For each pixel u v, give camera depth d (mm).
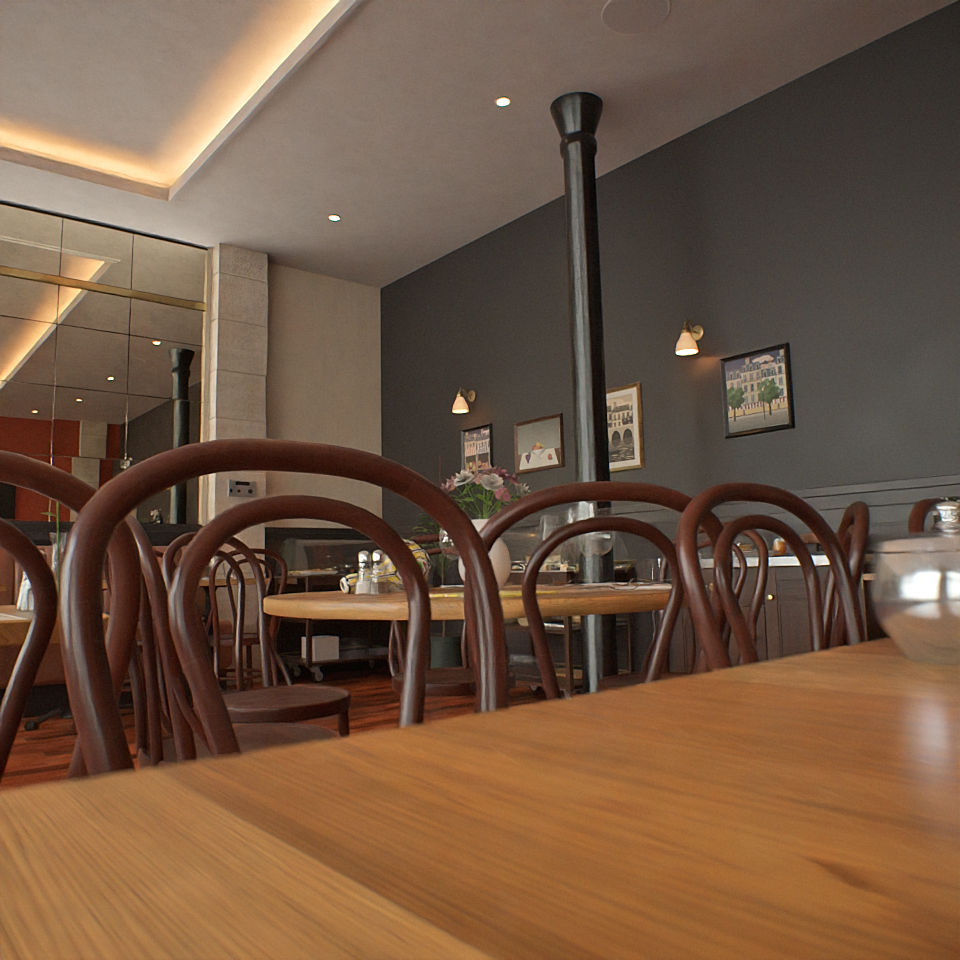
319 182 5068
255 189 5133
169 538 5641
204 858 156
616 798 192
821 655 459
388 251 6226
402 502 6599
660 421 4610
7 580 4846
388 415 6836
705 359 4393
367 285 6968
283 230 5778
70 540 586
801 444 3928
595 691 3852
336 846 162
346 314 6803
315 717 2090
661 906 130
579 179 4149
